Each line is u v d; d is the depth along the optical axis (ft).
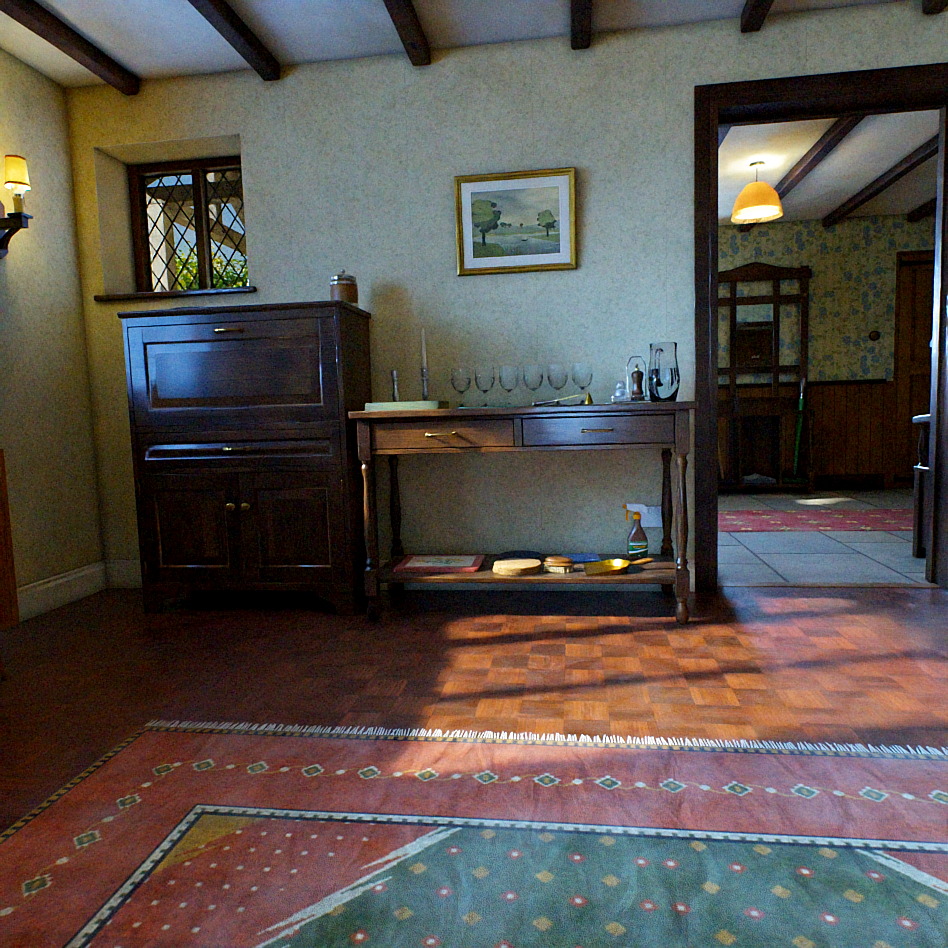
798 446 19.651
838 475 19.912
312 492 9.047
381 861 4.099
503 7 8.622
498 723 5.880
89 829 4.510
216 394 9.081
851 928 3.470
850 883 3.791
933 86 8.759
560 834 4.304
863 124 12.690
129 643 8.274
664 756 5.212
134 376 9.210
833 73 8.901
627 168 9.387
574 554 9.669
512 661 7.303
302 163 9.987
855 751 5.211
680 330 9.495
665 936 3.456
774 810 4.485
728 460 20.318
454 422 8.471
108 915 3.723
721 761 5.115
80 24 8.706
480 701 6.332
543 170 9.421
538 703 6.251
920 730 5.528
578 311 9.657
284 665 7.392
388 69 9.695
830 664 6.951
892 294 19.288
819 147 13.321
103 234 10.594
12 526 9.241
